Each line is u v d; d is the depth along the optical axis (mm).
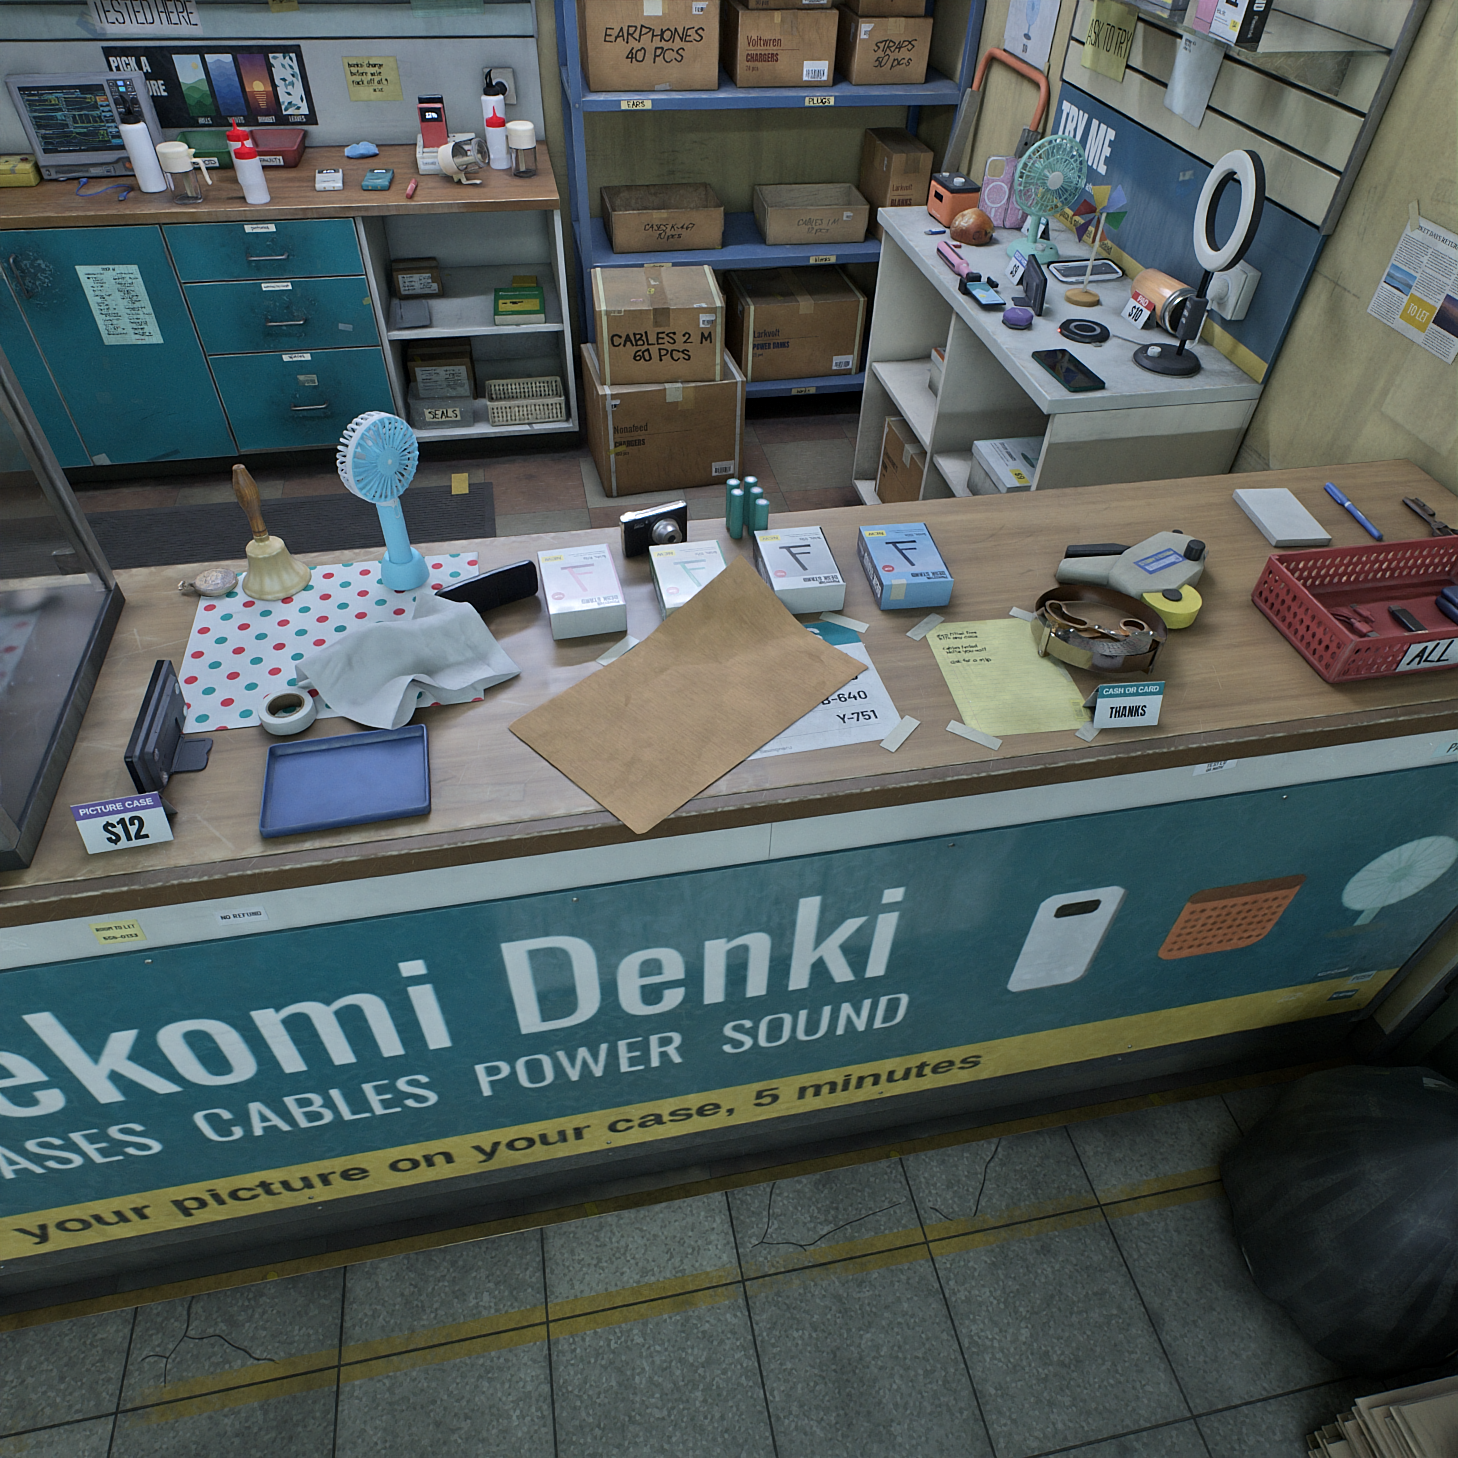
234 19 2779
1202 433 1943
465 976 1167
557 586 1219
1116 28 2177
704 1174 1677
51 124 2641
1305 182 1720
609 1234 1606
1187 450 1964
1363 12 1567
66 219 2569
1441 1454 1207
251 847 976
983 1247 1609
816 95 2838
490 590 1226
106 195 2669
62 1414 1416
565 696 1136
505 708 1123
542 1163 1561
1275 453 1894
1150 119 2105
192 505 3036
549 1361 1479
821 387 3466
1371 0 1550
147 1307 1514
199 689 1128
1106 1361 1500
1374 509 1474
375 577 1285
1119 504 1464
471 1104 1380
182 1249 1528
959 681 1177
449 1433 1413
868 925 1263
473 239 3292
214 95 2891
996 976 1424
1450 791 1317
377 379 3008
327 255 2748
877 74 2919
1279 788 1237
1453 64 1453
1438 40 1471
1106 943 1420
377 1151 1421
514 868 1059
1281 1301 1502
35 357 2781
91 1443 1393
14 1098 1158
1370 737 1169
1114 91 2214
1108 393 1846
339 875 982
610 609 1198
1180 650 1230
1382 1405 1285
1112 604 1284
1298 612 1223
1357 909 1502
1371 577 1323
